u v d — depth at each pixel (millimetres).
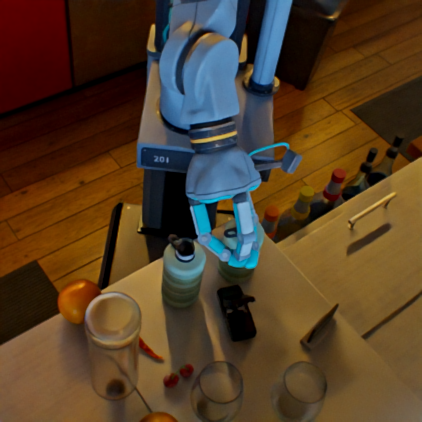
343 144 2751
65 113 2687
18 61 2370
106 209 2371
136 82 2871
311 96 2943
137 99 2796
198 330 1087
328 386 1046
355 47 3241
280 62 2914
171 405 996
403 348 1216
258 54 1361
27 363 1015
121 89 2828
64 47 2464
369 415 1021
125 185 2460
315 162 2659
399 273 1324
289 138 2738
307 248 1341
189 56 685
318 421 1005
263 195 2505
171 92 1258
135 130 2666
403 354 1207
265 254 1209
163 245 1979
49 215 2324
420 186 1500
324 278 1295
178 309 1110
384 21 3433
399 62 3197
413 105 2973
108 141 2606
